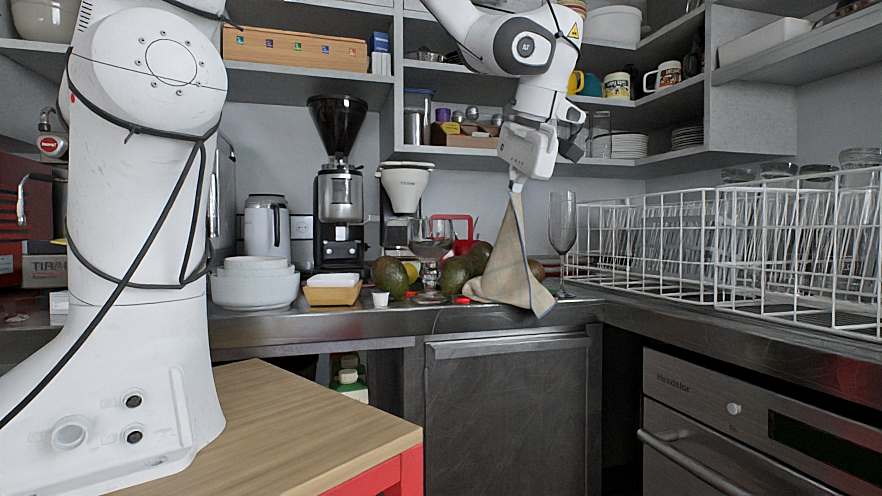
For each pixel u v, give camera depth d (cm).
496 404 86.4
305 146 138.9
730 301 78.4
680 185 157.8
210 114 36.8
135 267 30.7
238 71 107.5
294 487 34.8
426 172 121.9
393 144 118.4
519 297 80.4
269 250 117.0
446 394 83.5
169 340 39.8
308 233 137.8
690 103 133.7
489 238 157.0
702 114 146.3
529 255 155.1
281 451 40.5
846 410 52.5
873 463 48.0
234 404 51.6
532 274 88.8
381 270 85.7
